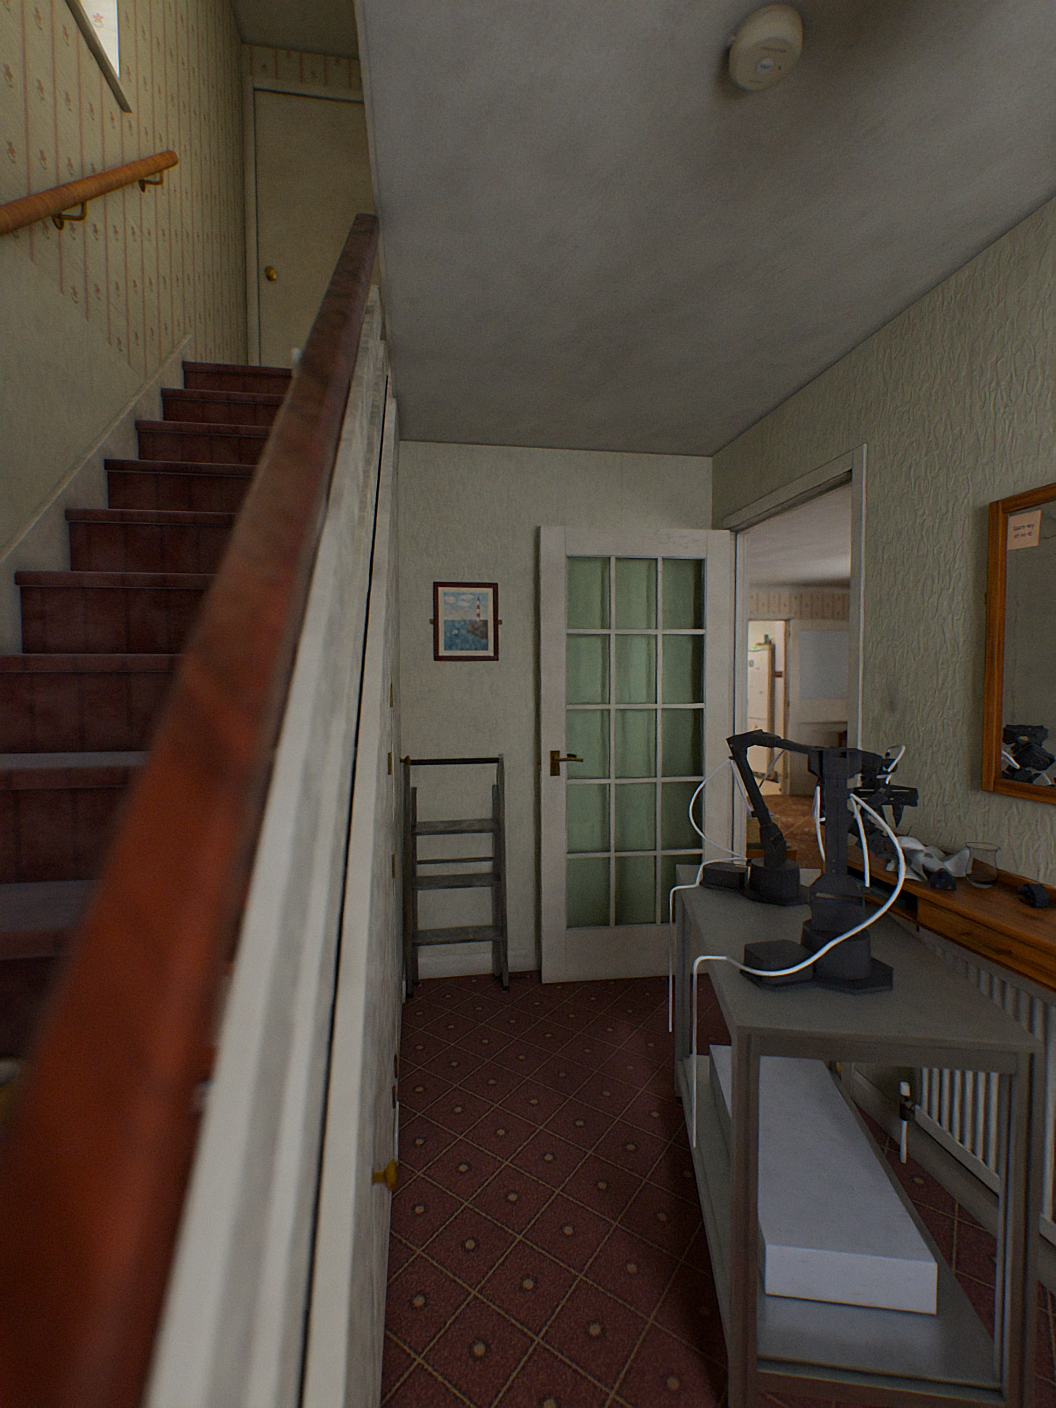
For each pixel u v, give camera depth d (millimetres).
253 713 324
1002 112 1165
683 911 1992
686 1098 1826
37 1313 164
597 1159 1779
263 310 3551
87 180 1685
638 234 1480
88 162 1846
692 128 1195
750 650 8580
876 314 1811
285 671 384
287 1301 439
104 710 1298
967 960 1539
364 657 1359
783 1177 1393
